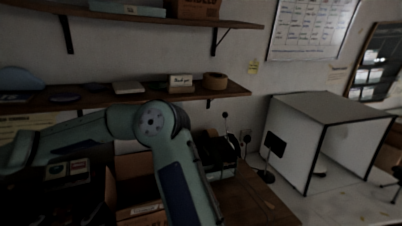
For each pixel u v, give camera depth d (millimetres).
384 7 1681
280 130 1473
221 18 1227
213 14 967
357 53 1774
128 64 1123
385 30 1758
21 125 1052
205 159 1348
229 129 1559
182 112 493
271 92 1583
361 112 1377
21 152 558
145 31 1097
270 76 1523
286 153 1445
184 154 436
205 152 1349
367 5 1616
